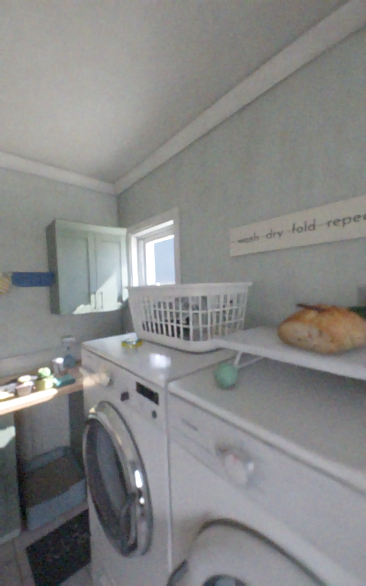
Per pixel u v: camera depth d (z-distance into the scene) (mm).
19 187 2000
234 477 454
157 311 1031
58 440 2225
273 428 432
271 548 420
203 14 959
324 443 389
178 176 1807
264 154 1277
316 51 1052
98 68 1186
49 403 2170
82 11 932
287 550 417
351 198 985
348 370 470
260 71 1212
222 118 1457
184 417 593
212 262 1593
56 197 2184
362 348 584
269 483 423
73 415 2161
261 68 1201
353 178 989
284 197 1207
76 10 927
